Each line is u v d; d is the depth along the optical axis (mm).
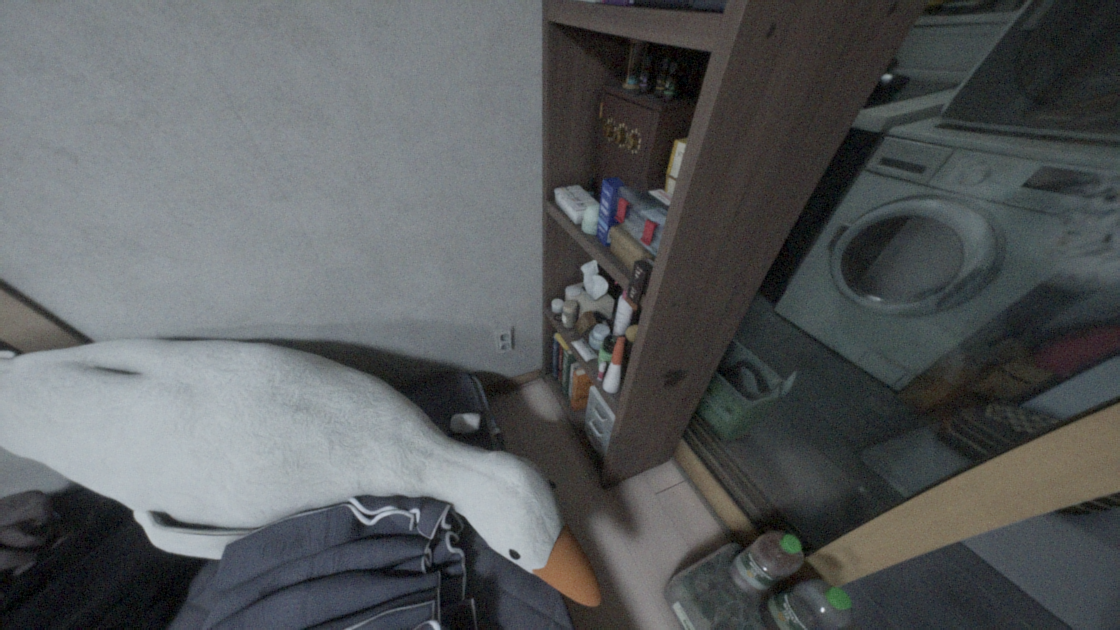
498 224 1088
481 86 855
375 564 808
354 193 892
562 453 1392
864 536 799
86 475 763
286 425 793
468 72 830
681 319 773
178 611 855
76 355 818
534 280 1282
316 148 813
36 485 1095
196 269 880
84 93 678
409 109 830
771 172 595
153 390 784
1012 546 1211
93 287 843
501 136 937
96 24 642
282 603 749
